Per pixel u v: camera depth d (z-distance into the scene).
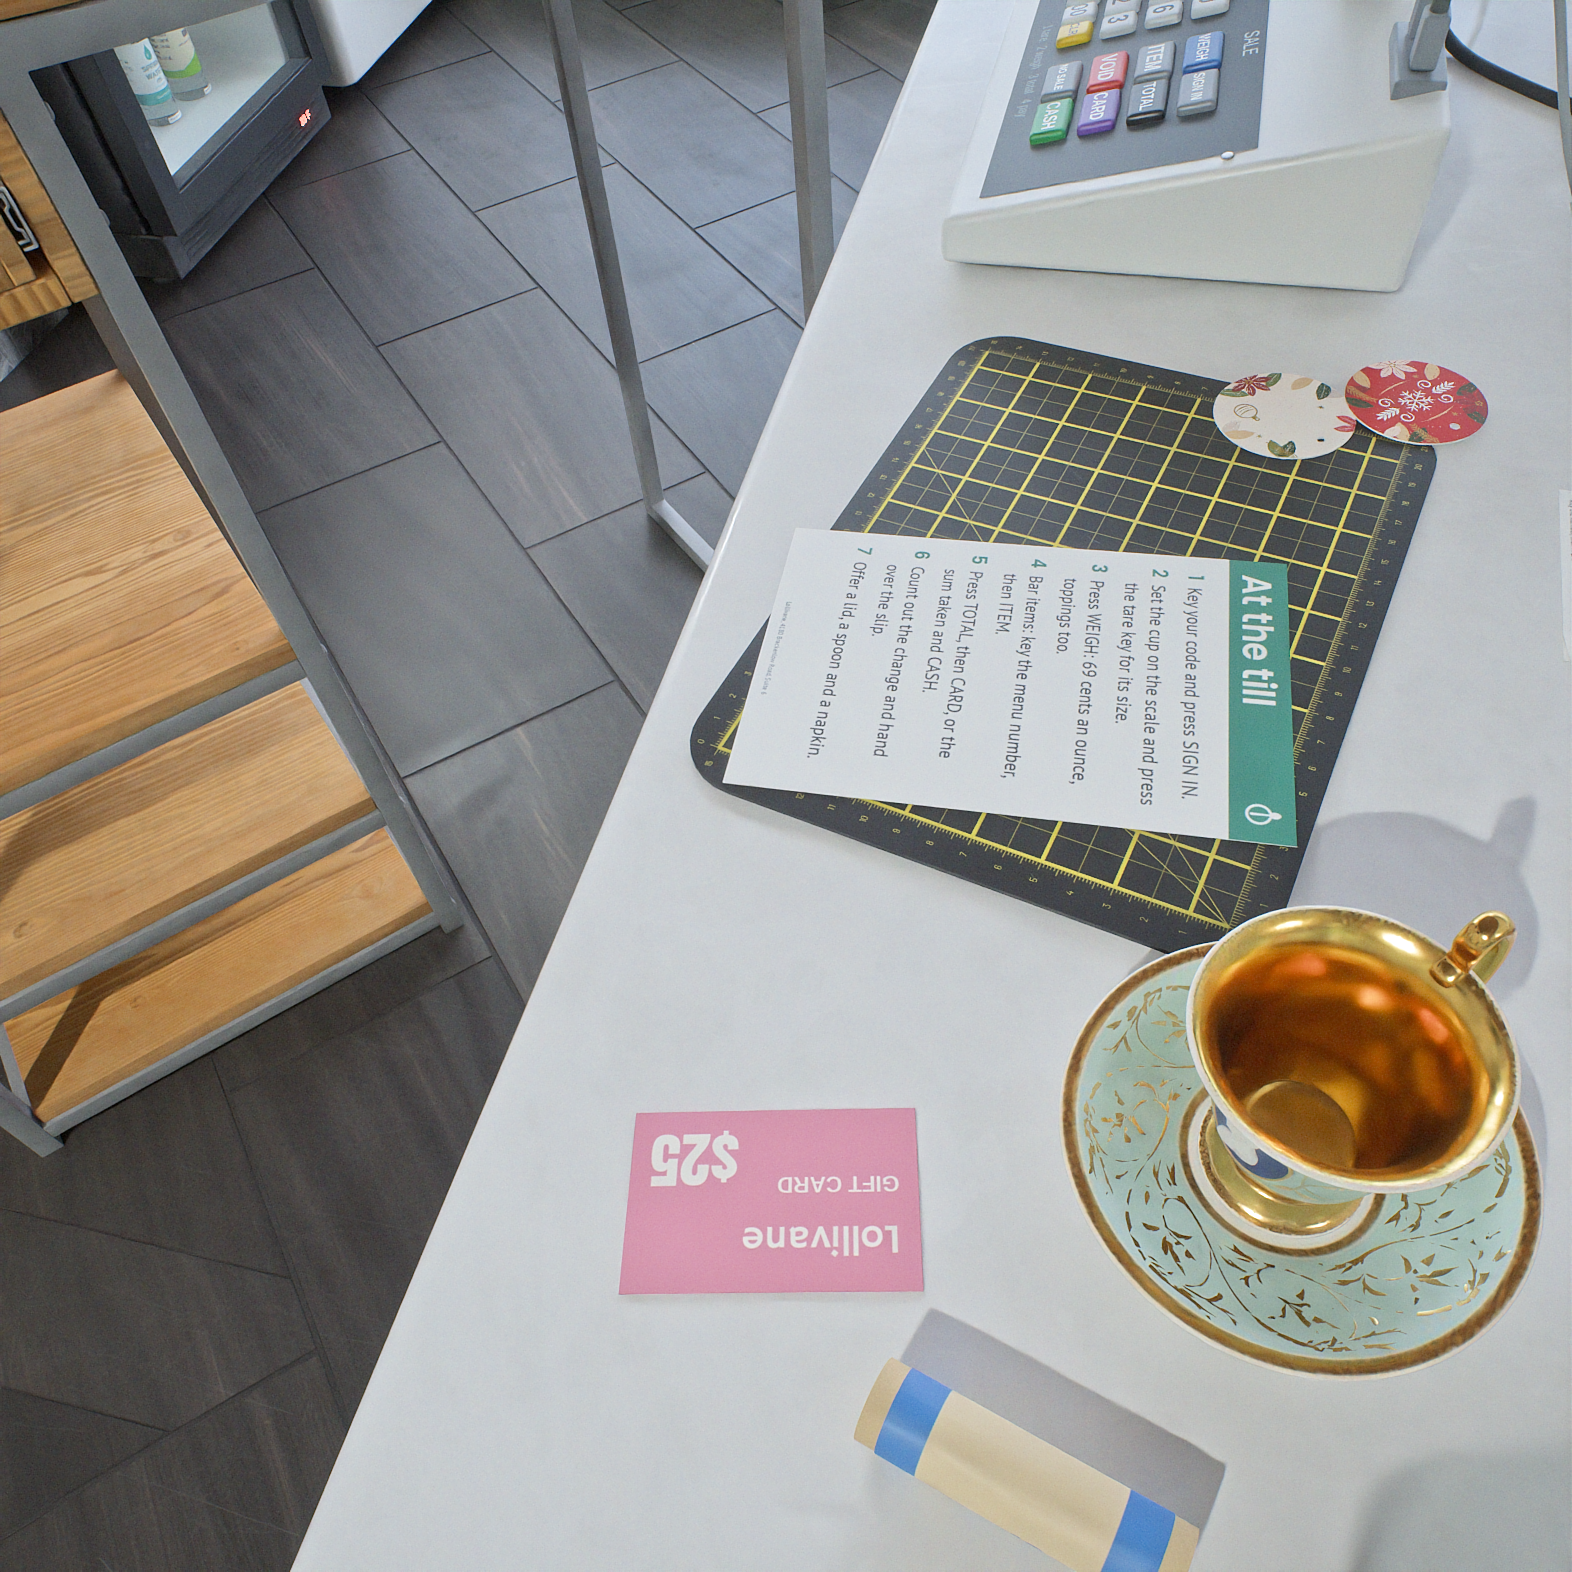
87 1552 1.140
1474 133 0.723
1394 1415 0.340
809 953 0.434
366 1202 1.314
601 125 2.654
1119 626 0.511
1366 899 0.434
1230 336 0.626
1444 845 0.445
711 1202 0.384
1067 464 0.573
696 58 2.808
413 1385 0.360
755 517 0.570
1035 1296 0.364
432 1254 0.382
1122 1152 0.370
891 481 0.574
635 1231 0.381
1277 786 0.460
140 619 1.150
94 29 0.776
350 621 1.827
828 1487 0.338
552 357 2.180
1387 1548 0.322
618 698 1.708
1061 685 0.495
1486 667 0.491
